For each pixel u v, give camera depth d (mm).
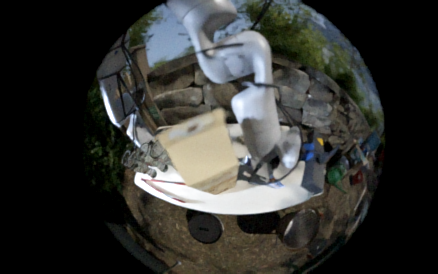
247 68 90
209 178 101
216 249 353
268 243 373
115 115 86
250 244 391
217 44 66
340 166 562
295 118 524
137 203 467
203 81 361
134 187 588
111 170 340
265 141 132
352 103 220
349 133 539
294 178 275
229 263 234
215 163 98
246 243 402
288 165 108
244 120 126
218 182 133
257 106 106
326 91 294
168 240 311
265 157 153
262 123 118
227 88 396
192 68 305
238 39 58
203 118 79
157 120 528
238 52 69
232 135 412
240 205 234
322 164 87
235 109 127
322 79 245
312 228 218
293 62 247
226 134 99
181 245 316
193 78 351
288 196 236
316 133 129
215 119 86
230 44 59
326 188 592
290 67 271
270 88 95
